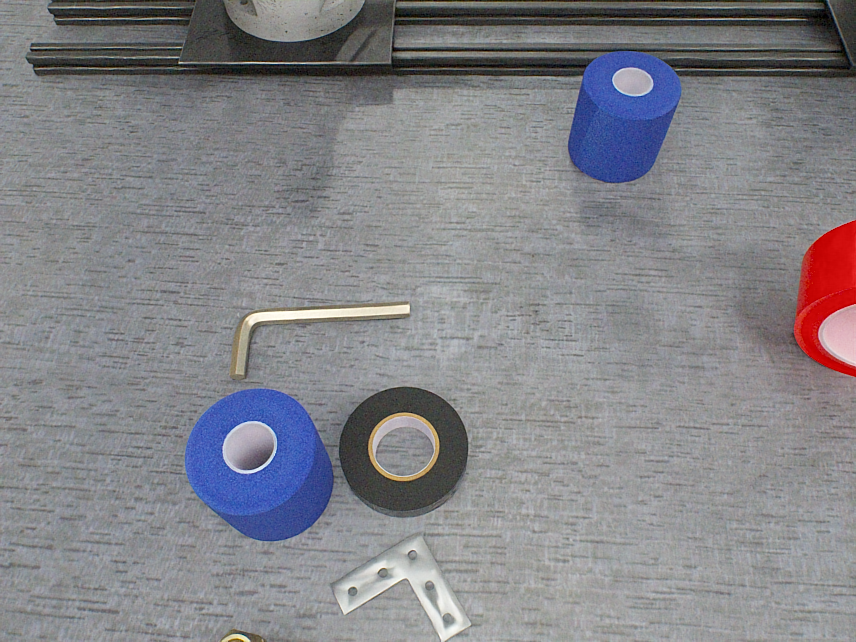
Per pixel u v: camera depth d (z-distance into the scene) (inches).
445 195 21.43
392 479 16.42
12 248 20.69
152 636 15.50
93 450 17.61
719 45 23.36
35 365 18.80
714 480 17.03
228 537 16.52
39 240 20.82
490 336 19.04
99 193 21.66
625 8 24.42
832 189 21.34
